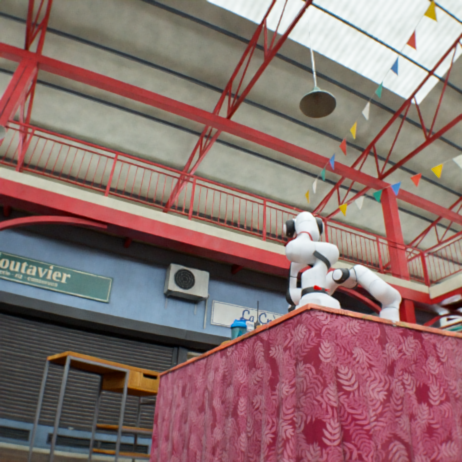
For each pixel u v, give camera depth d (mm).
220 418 1996
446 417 1603
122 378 3461
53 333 6801
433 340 1795
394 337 1696
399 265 9883
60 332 6856
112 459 6179
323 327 1551
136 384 3416
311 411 1405
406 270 9919
